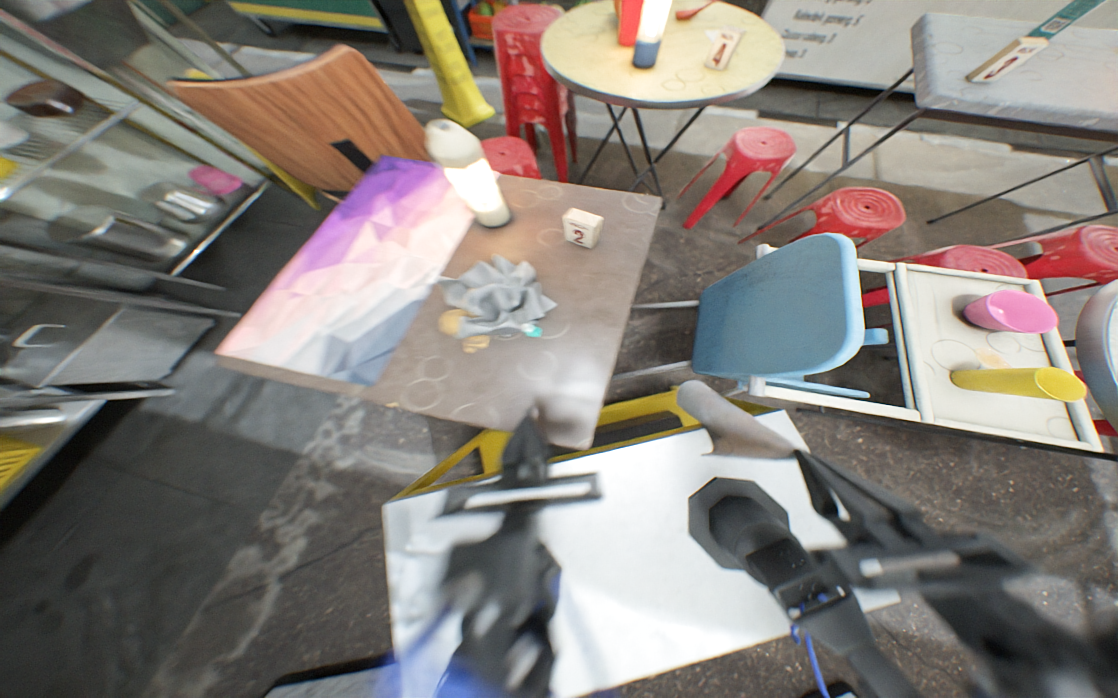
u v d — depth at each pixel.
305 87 0.517
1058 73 0.635
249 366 0.407
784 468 0.475
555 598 0.409
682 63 0.670
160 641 0.828
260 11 1.855
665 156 1.551
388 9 1.690
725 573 0.424
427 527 0.451
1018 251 1.289
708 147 1.572
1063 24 0.635
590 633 0.401
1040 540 0.889
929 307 0.430
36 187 0.963
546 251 0.474
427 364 0.404
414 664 0.067
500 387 0.390
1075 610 0.825
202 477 0.988
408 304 0.439
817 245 0.339
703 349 0.569
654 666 0.388
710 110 1.690
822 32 1.413
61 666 0.810
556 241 0.482
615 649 0.395
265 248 1.353
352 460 1.003
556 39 0.716
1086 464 0.966
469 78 1.478
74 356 0.888
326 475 0.986
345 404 1.077
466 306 0.380
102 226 0.952
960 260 0.779
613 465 0.481
